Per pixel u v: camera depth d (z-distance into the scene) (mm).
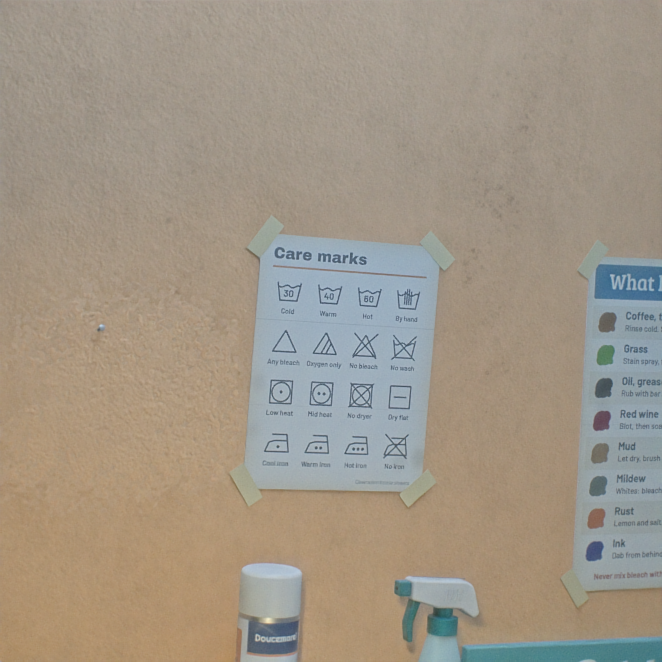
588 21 1966
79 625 1775
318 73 1839
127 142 1761
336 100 1849
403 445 1907
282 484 1853
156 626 1808
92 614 1780
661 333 2032
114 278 1765
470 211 1923
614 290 2003
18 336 1729
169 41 1771
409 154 1888
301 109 1834
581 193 1978
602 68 1978
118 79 1752
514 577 1977
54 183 1733
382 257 1882
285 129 1828
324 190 1851
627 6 1986
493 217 1935
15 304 1726
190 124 1786
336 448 1875
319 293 1855
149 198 1774
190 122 1786
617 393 2014
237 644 1768
